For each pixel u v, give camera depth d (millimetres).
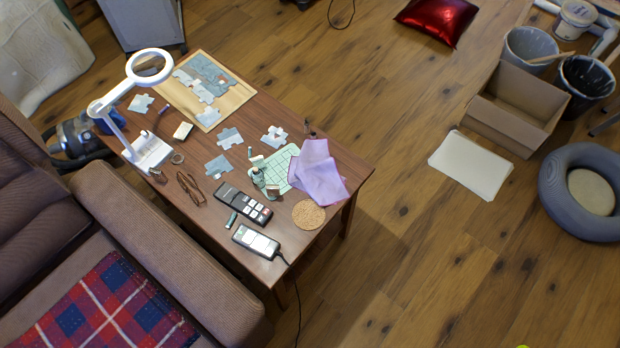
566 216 1714
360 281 1693
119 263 1234
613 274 1707
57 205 1177
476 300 1659
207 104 1350
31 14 1834
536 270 1717
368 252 1751
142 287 1204
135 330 1143
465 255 1748
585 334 1593
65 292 1205
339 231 1735
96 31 2382
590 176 1875
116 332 1139
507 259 1740
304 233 1140
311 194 1181
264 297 1661
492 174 1934
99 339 1130
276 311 1635
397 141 2022
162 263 1104
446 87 2186
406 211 1843
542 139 1794
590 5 2261
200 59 1439
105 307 1171
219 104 1350
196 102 1353
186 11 2459
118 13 1974
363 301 1655
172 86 1385
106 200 1192
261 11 2460
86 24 2411
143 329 1145
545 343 1579
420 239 1780
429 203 1862
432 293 1671
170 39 2185
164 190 1202
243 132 1301
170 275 1090
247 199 1162
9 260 1125
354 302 1653
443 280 1697
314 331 1600
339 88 2181
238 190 1180
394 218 1826
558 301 1656
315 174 1206
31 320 1165
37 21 1871
